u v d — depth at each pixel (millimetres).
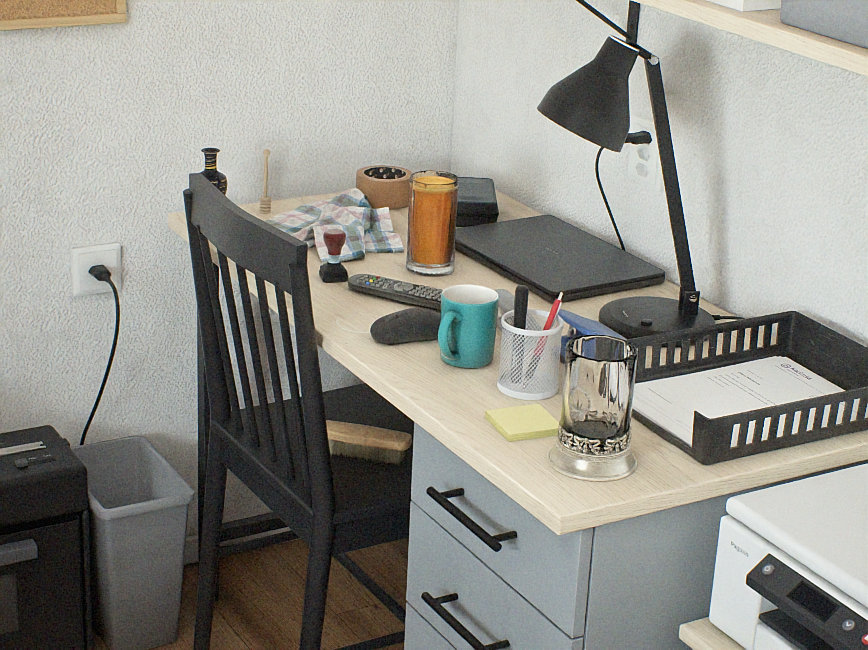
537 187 3047
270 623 3116
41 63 2829
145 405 3147
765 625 2016
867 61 1877
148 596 2970
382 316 2523
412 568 2402
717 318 2546
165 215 3036
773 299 2535
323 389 3332
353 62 3119
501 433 2164
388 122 3199
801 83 2414
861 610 1862
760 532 1996
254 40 3006
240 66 3010
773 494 2055
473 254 2764
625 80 2358
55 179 2910
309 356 2435
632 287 2672
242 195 3099
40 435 2948
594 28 2826
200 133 3015
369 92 3157
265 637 3072
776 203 2498
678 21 2633
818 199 2419
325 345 2449
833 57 1922
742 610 2041
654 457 2123
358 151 3188
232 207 2524
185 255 3083
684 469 2095
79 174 2929
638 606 2096
